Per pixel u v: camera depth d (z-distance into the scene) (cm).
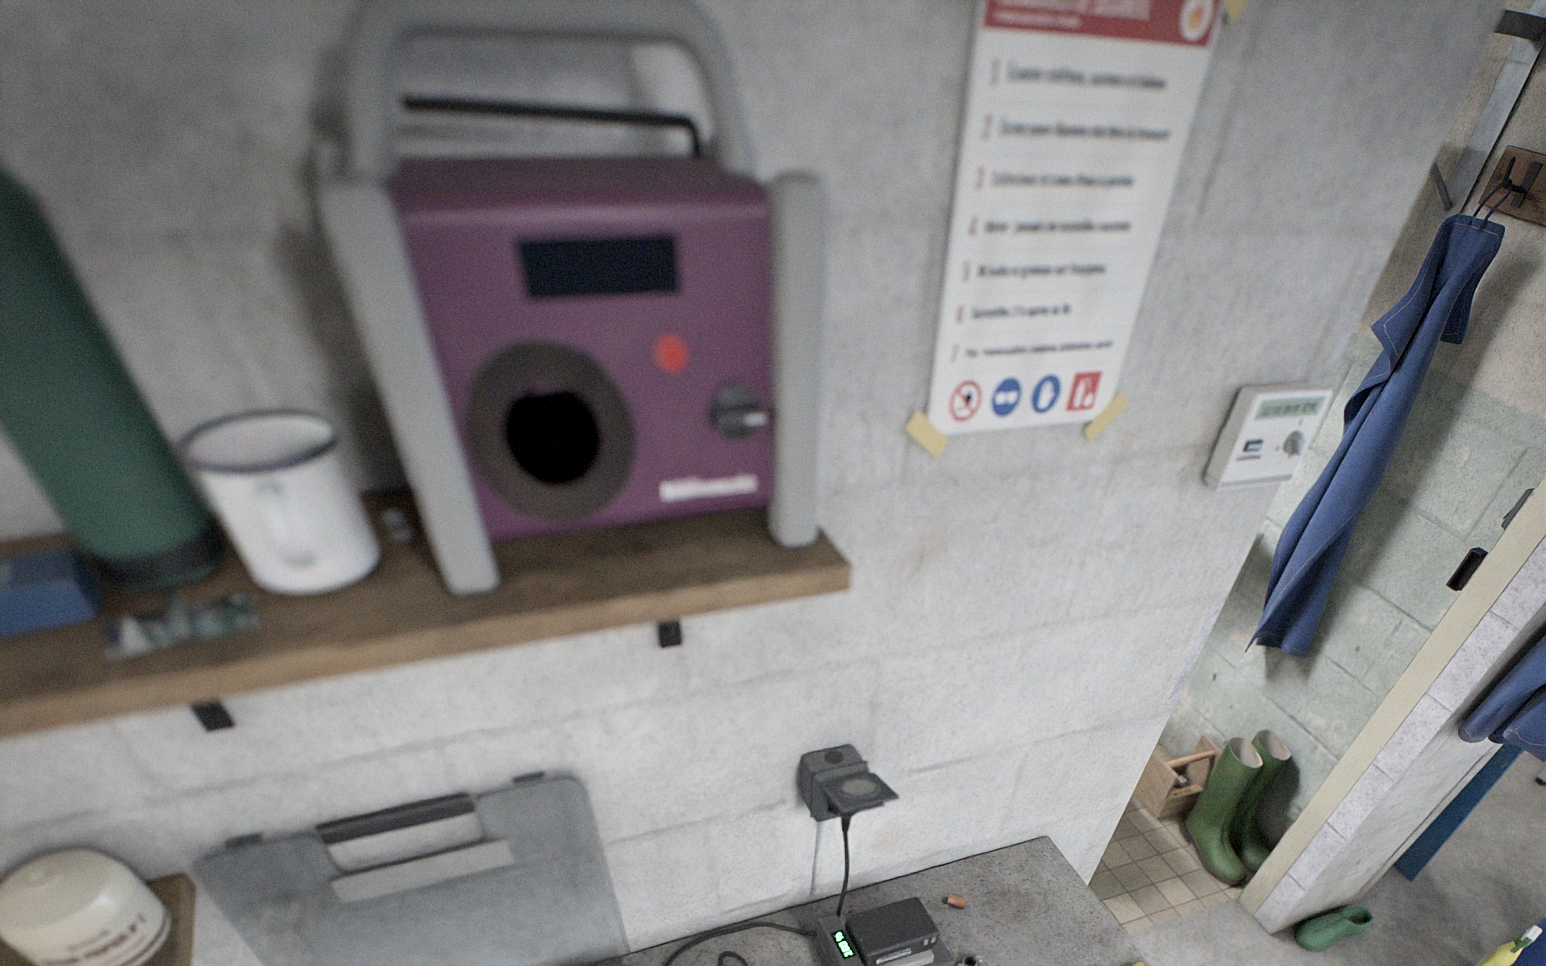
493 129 48.0
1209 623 112.5
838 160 55.7
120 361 43.2
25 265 37.5
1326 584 201.0
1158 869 245.0
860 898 126.7
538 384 45.6
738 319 47.0
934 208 60.4
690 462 52.3
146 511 46.7
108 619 48.1
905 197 59.1
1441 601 182.4
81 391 41.6
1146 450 85.6
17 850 70.1
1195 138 63.5
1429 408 172.3
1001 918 126.3
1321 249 75.1
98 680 44.5
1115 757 129.0
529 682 78.1
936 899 127.7
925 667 97.3
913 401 71.5
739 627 82.7
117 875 68.6
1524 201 143.8
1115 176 63.0
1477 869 255.9
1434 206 159.2
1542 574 144.2
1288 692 227.6
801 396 50.2
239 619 48.5
